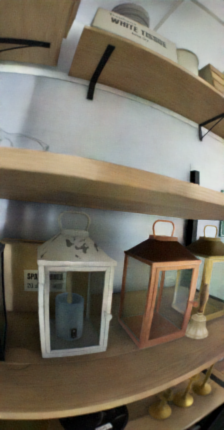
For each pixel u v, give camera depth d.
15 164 0.160
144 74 0.610
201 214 0.511
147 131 0.804
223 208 0.311
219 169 1.019
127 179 0.207
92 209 0.707
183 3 0.459
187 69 0.550
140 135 0.789
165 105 0.816
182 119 0.890
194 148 0.927
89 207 0.675
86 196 0.343
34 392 0.198
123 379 0.262
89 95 0.680
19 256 0.476
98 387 0.237
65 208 0.667
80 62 0.560
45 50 0.478
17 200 0.599
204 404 0.403
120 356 0.336
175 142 0.871
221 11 0.432
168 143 0.852
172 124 0.866
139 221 0.788
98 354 0.338
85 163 0.188
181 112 0.852
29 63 0.580
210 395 0.444
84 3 0.523
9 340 0.324
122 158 0.754
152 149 0.814
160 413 0.387
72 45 0.649
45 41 0.432
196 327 0.413
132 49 0.479
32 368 0.257
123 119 0.755
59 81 0.638
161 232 0.835
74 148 0.675
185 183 0.242
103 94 0.717
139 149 0.786
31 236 0.619
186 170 0.898
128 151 0.765
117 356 0.336
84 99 0.684
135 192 0.249
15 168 0.160
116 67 0.585
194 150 0.927
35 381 0.225
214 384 0.503
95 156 0.709
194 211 0.439
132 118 0.773
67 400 0.196
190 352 0.341
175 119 0.876
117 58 0.533
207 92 0.640
